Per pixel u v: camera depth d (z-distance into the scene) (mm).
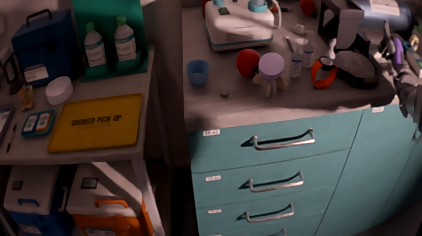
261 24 734
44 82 923
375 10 787
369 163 799
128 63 930
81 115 793
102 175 1086
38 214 970
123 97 845
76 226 1180
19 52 829
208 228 875
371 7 784
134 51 940
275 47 788
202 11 1004
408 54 726
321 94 623
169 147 1456
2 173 1204
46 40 835
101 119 775
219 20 712
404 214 1247
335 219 978
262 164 723
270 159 712
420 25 917
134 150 691
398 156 816
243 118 595
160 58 1160
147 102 839
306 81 663
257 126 641
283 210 868
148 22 1063
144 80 915
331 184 828
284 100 613
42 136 735
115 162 1137
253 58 635
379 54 742
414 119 449
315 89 638
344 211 955
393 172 871
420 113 404
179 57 1168
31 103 832
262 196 804
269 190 729
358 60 682
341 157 753
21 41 802
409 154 829
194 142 647
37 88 929
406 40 853
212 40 747
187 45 816
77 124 763
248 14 726
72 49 906
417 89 445
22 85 948
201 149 663
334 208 923
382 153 782
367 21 805
